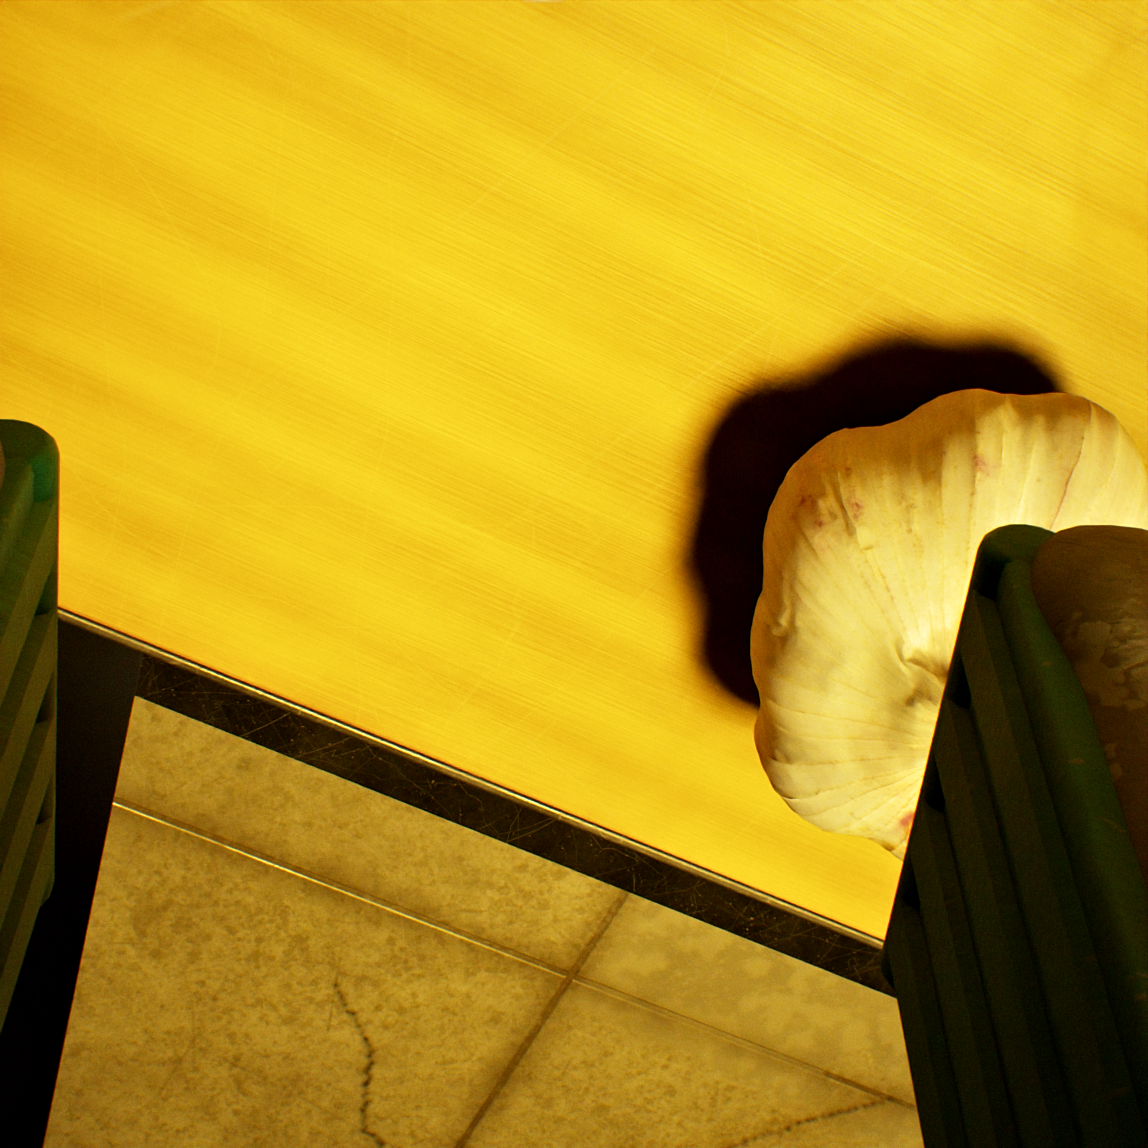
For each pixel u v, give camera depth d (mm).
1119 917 89
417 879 1493
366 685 351
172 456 333
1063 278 324
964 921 108
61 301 321
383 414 331
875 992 1546
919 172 316
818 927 1515
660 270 321
